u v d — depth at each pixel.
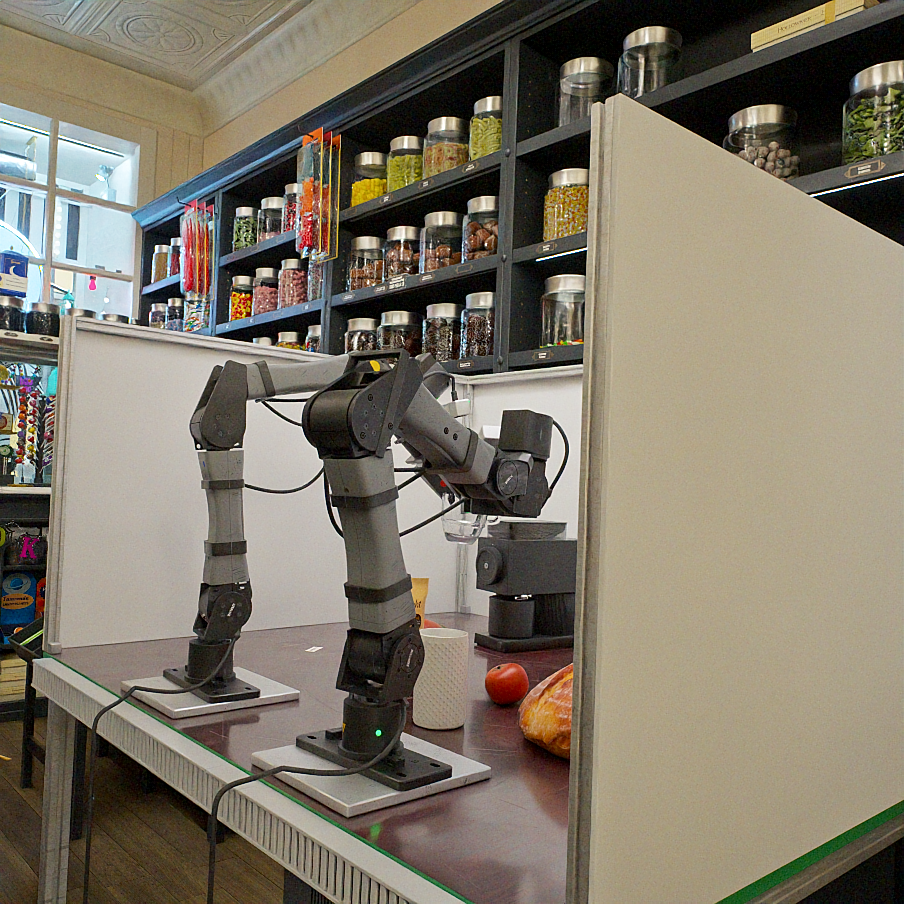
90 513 1.529
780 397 0.724
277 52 3.963
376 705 0.907
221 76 4.282
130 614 1.577
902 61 1.668
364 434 0.862
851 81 1.750
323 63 3.813
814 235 0.765
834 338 0.792
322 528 1.855
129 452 1.576
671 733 0.617
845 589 0.807
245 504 1.732
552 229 2.316
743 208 0.684
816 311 0.768
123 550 1.568
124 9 3.752
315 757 0.927
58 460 1.474
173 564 1.632
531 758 0.991
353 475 0.876
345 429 0.856
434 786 0.863
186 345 1.649
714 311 0.655
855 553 0.821
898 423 0.891
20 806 2.882
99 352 1.540
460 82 2.672
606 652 0.567
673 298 0.619
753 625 0.694
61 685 1.301
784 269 0.728
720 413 0.661
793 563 0.739
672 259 0.618
